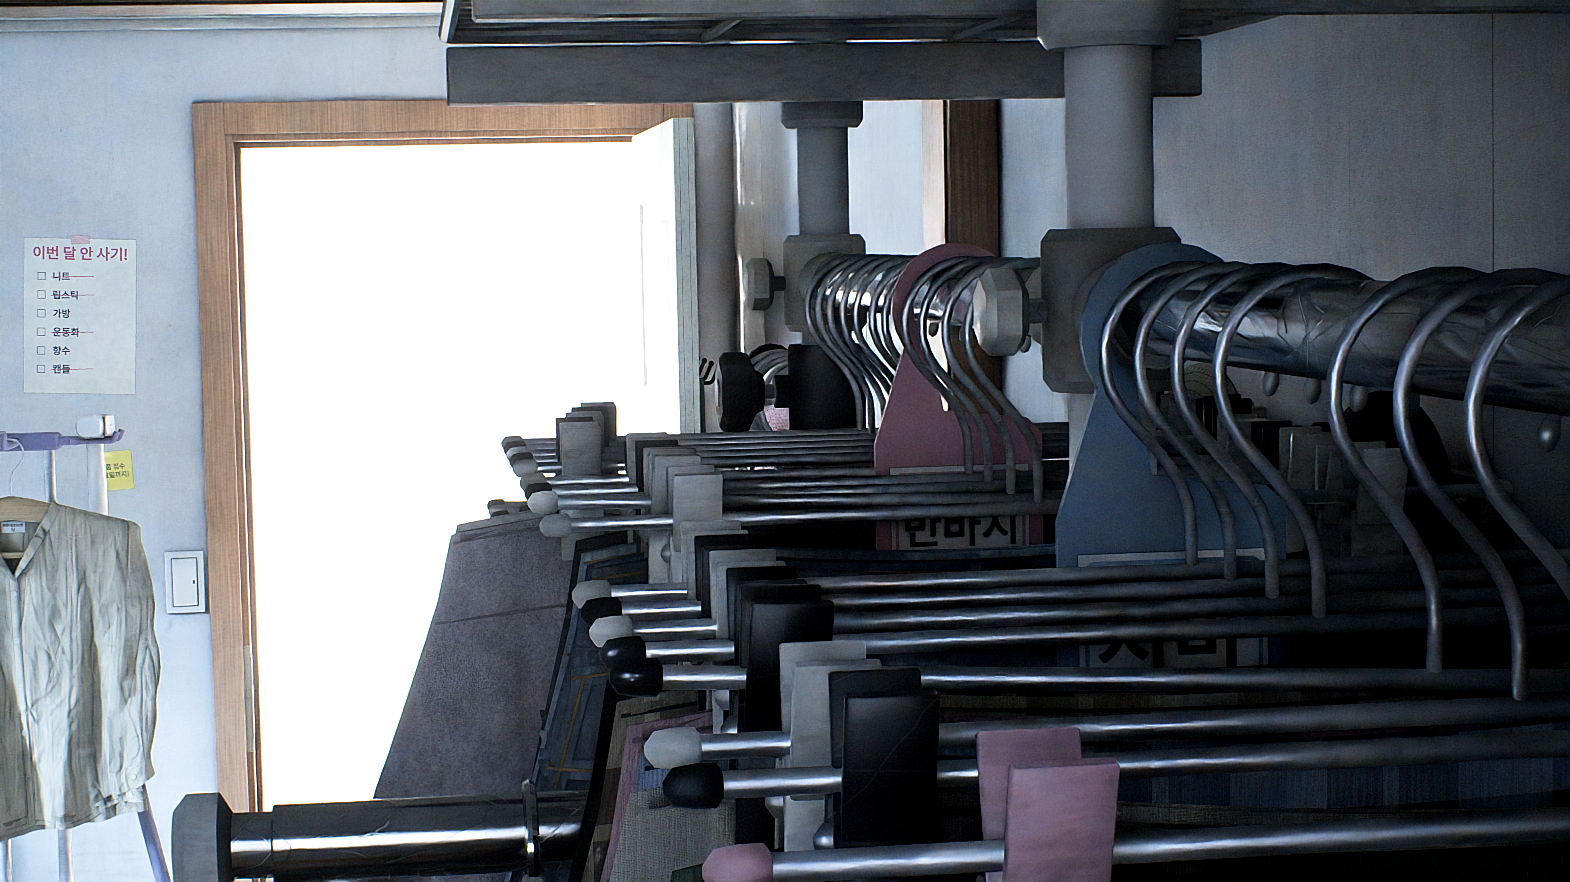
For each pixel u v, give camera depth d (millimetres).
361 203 6947
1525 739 512
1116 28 838
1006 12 878
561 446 1193
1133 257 797
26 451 5198
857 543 1134
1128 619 706
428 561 7034
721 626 679
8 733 4845
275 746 7013
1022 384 2872
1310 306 643
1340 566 789
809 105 1432
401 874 840
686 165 4512
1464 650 795
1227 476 1071
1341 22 1863
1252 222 2074
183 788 5284
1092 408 799
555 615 1195
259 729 5340
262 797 5350
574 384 7055
